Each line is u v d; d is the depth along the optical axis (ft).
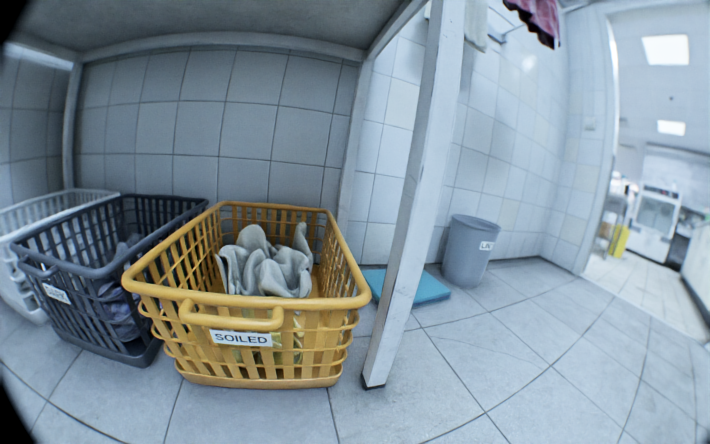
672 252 5.316
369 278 2.483
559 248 4.136
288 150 2.312
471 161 3.134
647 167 7.337
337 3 1.227
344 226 2.542
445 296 2.384
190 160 1.945
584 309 2.203
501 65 2.828
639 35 1.987
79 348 0.438
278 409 0.888
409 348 1.608
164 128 1.711
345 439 0.793
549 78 3.276
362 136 2.532
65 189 1.039
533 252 4.548
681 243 4.694
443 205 3.184
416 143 0.864
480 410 0.997
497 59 2.773
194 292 0.656
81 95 0.951
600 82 2.750
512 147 3.355
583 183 3.584
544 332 1.799
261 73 1.945
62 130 0.874
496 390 1.152
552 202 4.307
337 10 1.326
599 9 1.970
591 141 3.296
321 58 2.100
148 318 0.837
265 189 2.349
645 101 4.345
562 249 4.051
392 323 1.019
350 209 2.748
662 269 4.822
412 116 2.646
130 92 1.362
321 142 2.405
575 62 3.244
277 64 1.970
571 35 3.073
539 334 1.774
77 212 0.763
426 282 2.579
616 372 0.958
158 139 1.715
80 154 1.192
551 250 4.353
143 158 1.689
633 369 0.882
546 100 3.388
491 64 2.768
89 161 1.301
